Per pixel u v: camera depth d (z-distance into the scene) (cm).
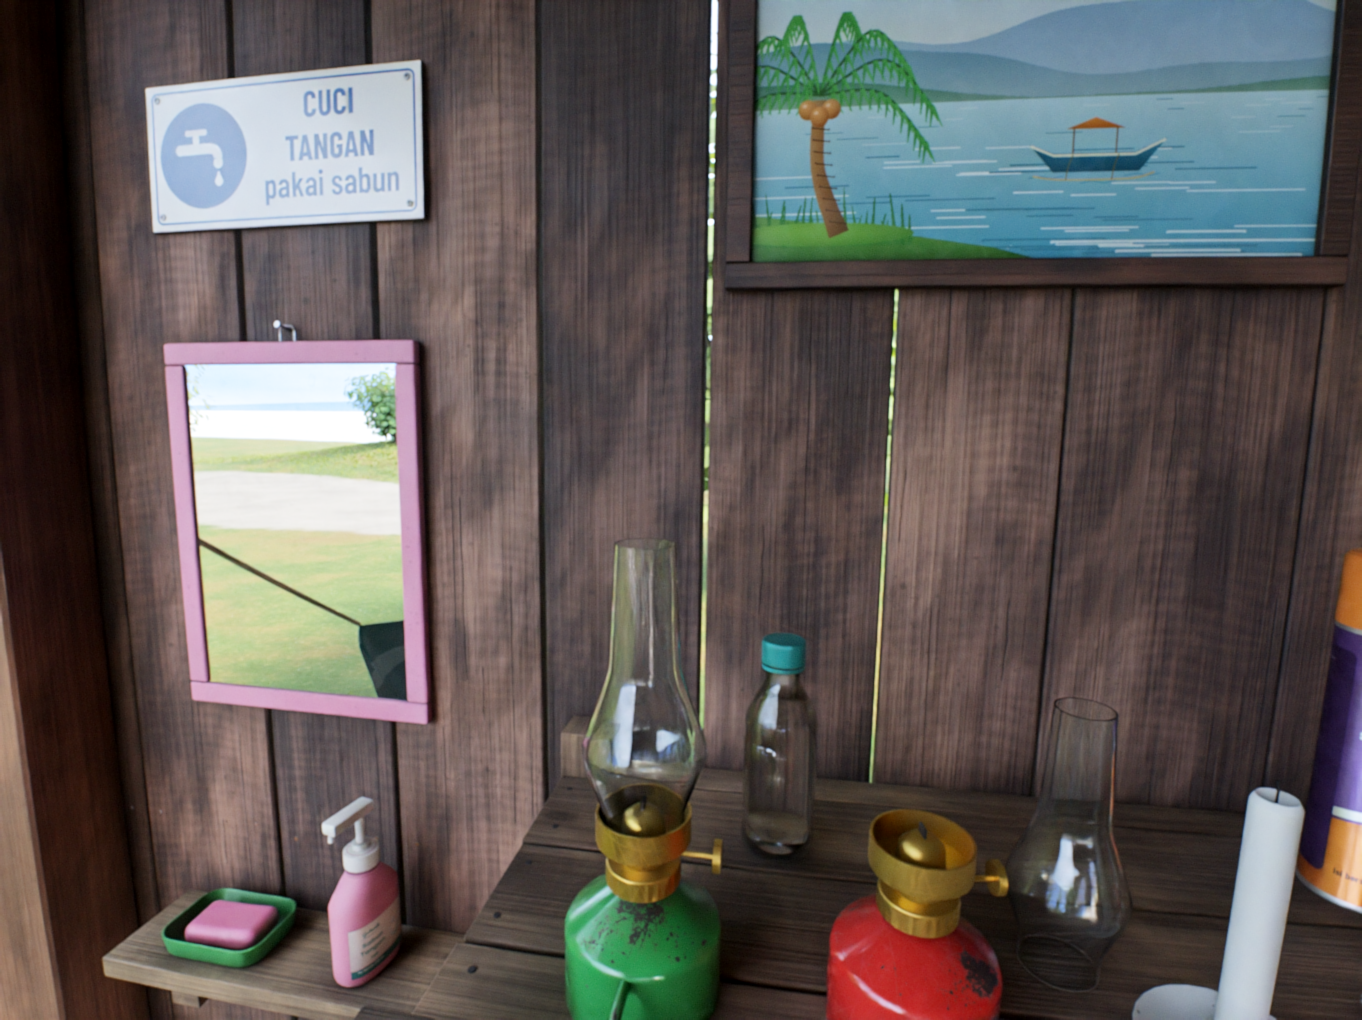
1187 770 57.6
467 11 59.8
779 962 40.8
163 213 66.4
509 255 61.9
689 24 56.9
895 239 55.6
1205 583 55.6
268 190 64.2
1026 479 56.9
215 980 64.2
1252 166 50.7
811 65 55.0
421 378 64.8
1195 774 57.5
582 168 59.8
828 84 55.0
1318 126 49.6
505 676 67.1
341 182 62.9
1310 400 52.7
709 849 51.8
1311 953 41.0
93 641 73.1
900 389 57.7
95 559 73.1
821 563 60.7
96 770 73.6
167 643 73.3
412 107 61.0
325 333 65.8
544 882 47.7
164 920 71.7
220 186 65.0
